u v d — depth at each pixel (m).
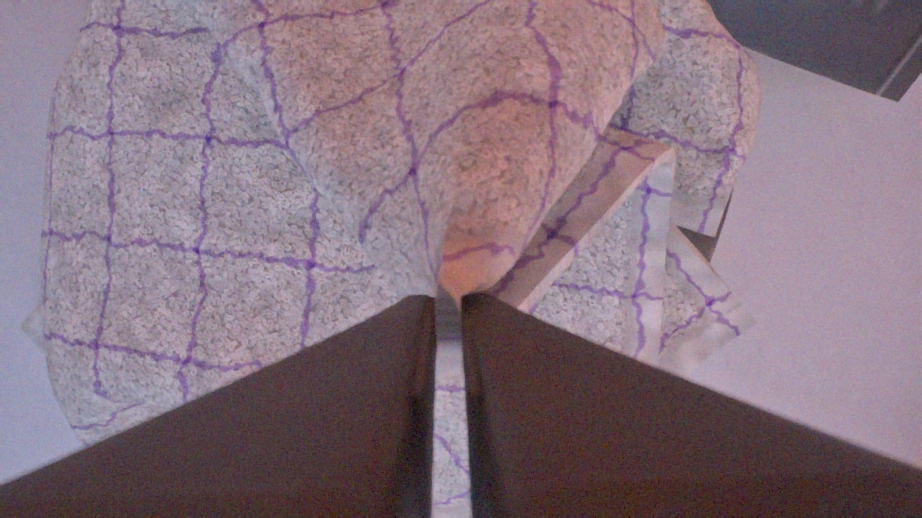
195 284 0.189
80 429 0.215
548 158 0.118
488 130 0.113
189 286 0.189
